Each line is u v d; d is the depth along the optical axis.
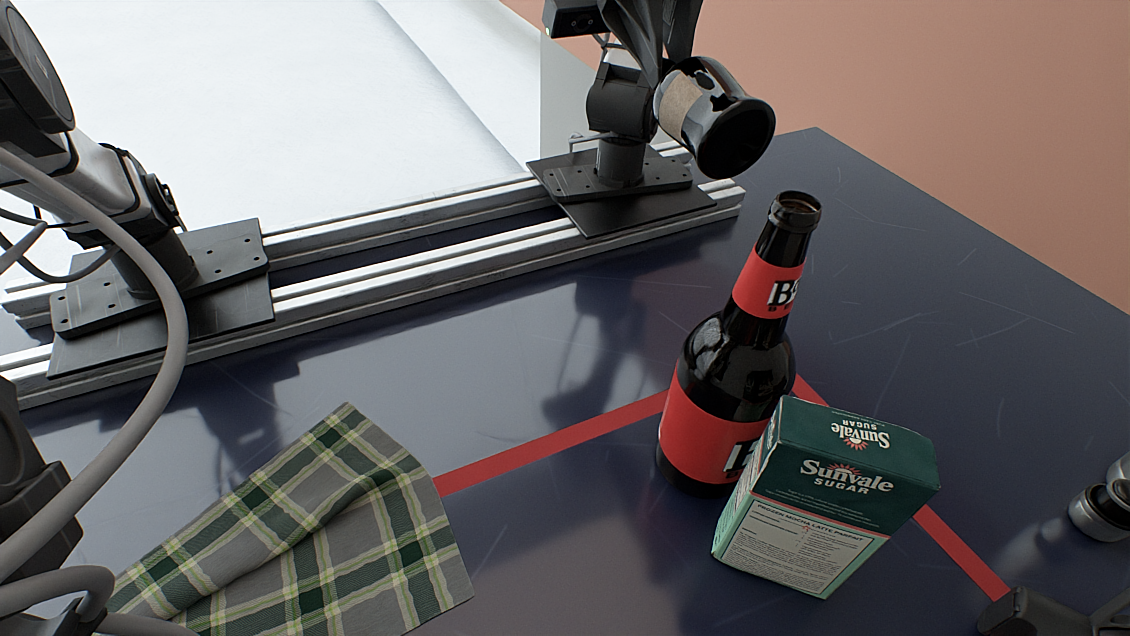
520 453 0.524
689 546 0.467
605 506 0.490
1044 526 0.488
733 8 2.689
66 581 0.129
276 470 0.504
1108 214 1.668
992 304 0.691
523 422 0.549
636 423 0.552
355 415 0.547
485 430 0.541
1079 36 1.604
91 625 0.172
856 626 0.427
